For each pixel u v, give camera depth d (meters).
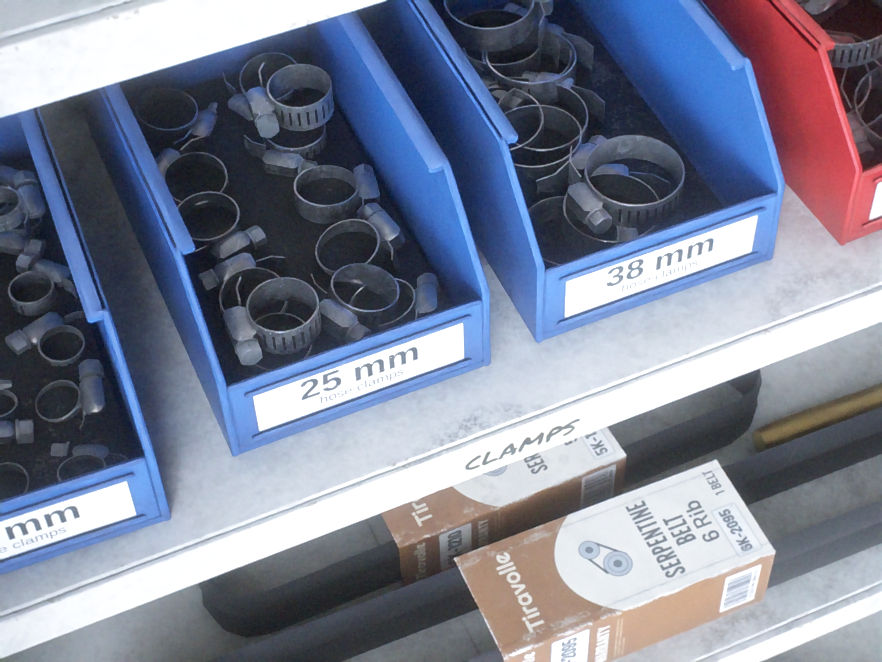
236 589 0.909
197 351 0.626
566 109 0.738
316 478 0.626
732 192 0.696
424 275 0.662
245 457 0.633
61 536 0.598
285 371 0.609
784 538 0.866
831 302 0.674
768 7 0.676
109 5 0.429
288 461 0.631
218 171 0.708
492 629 0.835
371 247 0.679
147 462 0.588
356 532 0.930
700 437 0.940
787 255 0.690
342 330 0.634
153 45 0.438
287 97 0.729
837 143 0.665
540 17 0.742
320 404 0.631
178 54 0.443
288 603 0.876
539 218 0.694
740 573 0.861
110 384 0.651
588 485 0.912
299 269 0.673
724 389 0.986
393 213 0.691
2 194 0.670
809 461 0.926
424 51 0.677
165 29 0.436
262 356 0.646
